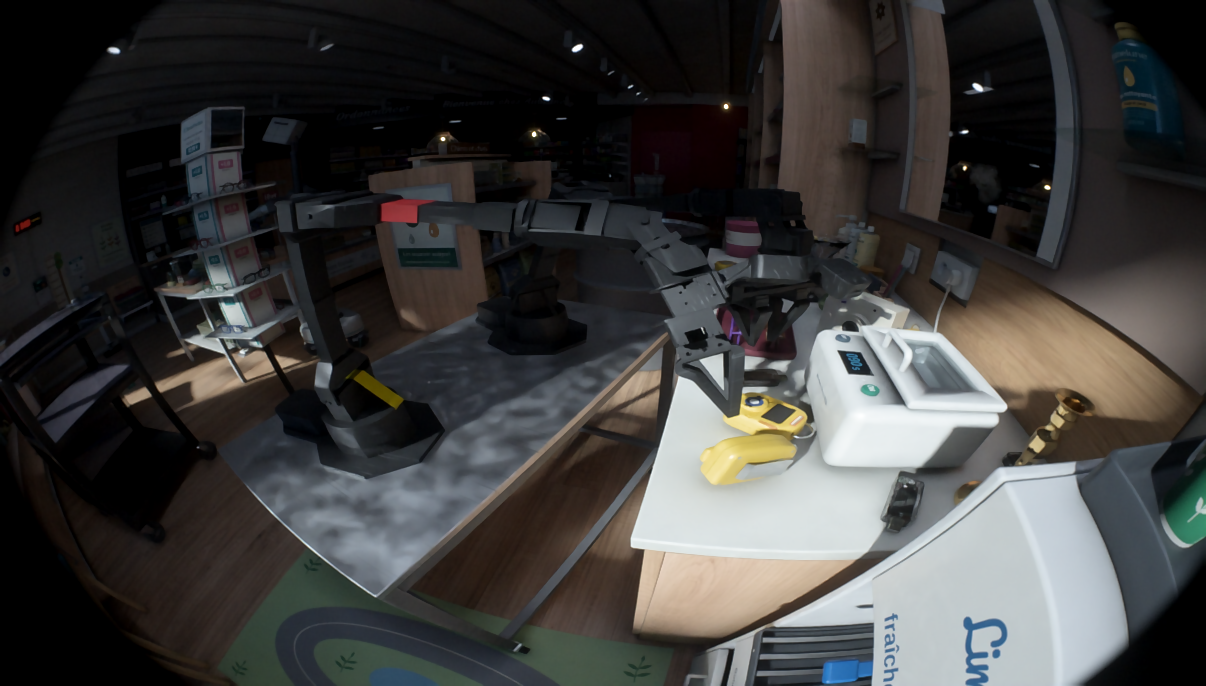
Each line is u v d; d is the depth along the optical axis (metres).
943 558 0.134
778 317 0.497
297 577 0.737
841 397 0.351
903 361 0.346
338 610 0.665
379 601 0.742
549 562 0.986
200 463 1.091
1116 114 0.145
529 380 0.720
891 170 0.890
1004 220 0.439
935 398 0.303
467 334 0.900
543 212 0.336
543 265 0.754
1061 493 0.101
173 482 0.921
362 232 3.638
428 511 0.414
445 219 0.330
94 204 1.370
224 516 0.872
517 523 1.131
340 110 4.030
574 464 1.422
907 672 0.088
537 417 0.616
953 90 0.473
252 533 0.848
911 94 0.646
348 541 0.344
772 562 0.285
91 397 0.556
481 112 5.019
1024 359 0.415
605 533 1.110
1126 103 0.092
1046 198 0.330
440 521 0.401
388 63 2.444
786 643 0.292
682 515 0.317
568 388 0.698
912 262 0.814
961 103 0.466
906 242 0.860
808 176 1.107
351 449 0.477
